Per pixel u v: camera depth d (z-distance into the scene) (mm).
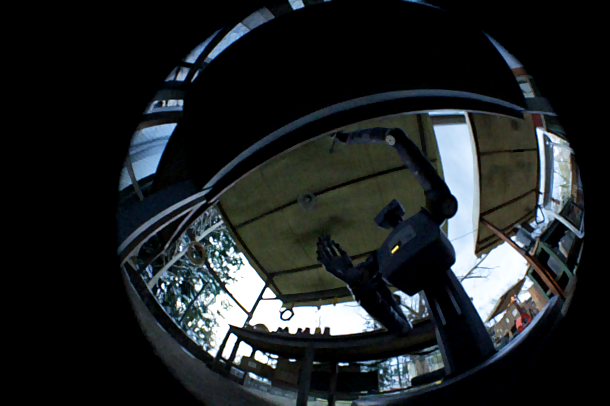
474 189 1798
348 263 479
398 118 1397
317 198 1890
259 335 1066
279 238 2169
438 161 1598
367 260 668
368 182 1795
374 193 1846
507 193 1787
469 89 196
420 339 994
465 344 237
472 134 1330
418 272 473
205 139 325
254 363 813
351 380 896
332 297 2541
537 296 1052
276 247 2263
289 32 157
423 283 497
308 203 1735
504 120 1089
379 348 1043
